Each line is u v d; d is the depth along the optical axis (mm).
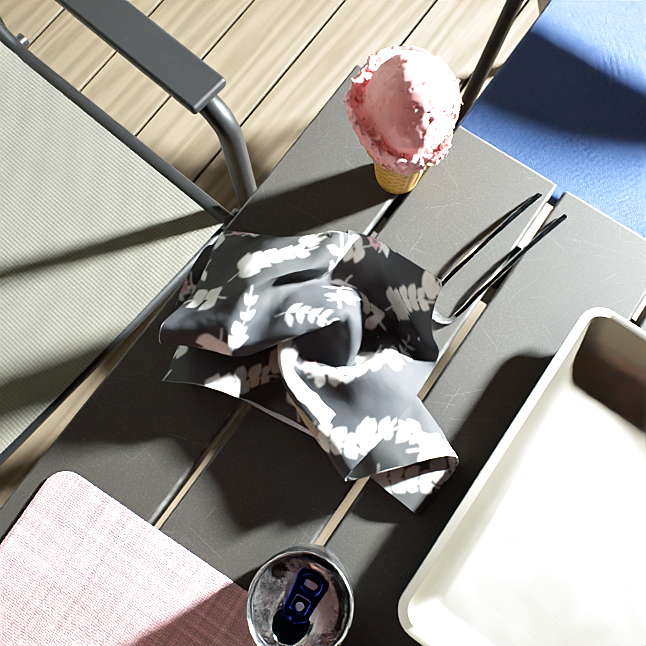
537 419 492
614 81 877
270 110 1386
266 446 496
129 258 852
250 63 1415
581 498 483
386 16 1441
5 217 887
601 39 894
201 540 480
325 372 473
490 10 1442
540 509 481
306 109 1385
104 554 476
